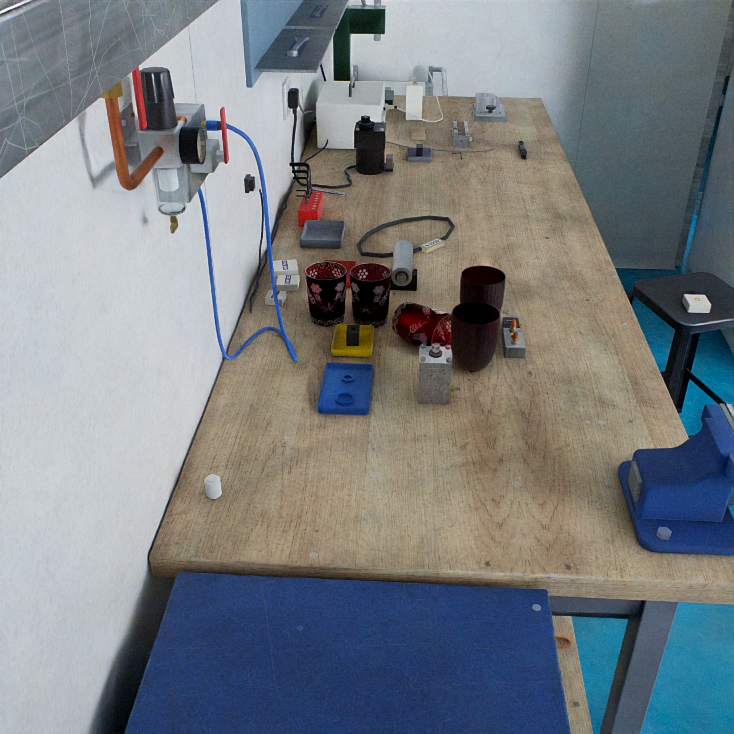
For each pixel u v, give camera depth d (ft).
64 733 2.644
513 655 3.055
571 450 4.029
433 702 2.888
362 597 3.283
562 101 11.228
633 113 11.259
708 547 3.424
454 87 11.211
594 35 10.762
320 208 6.421
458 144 7.909
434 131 8.316
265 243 5.982
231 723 2.816
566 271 5.674
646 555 3.445
